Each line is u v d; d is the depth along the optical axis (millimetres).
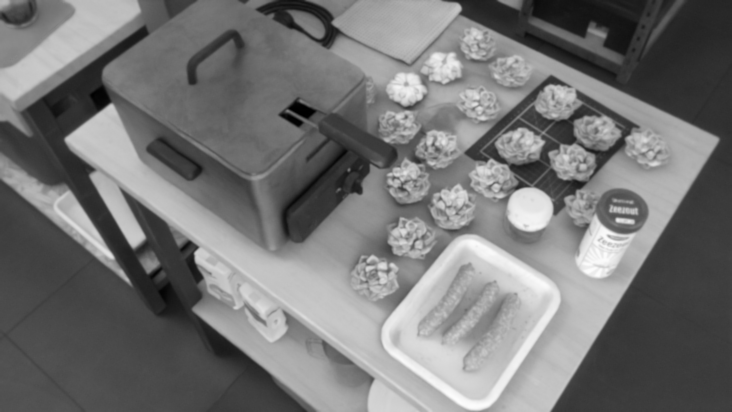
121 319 1884
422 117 1104
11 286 1948
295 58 907
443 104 1120
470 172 1038
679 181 1023
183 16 959
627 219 825
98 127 1100
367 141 790
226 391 1763
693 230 2030
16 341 1850
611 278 929
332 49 1200
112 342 1845
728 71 2413
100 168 1063
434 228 980
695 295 1905
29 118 1194
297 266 946
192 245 1878
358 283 898
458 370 853
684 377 1769
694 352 1808
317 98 864
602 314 898
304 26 1236
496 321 869
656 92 2359
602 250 874
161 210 1005
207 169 863
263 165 802
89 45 1214
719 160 2182
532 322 888
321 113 855
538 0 2419
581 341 877
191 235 985
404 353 850
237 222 933
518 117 1099
